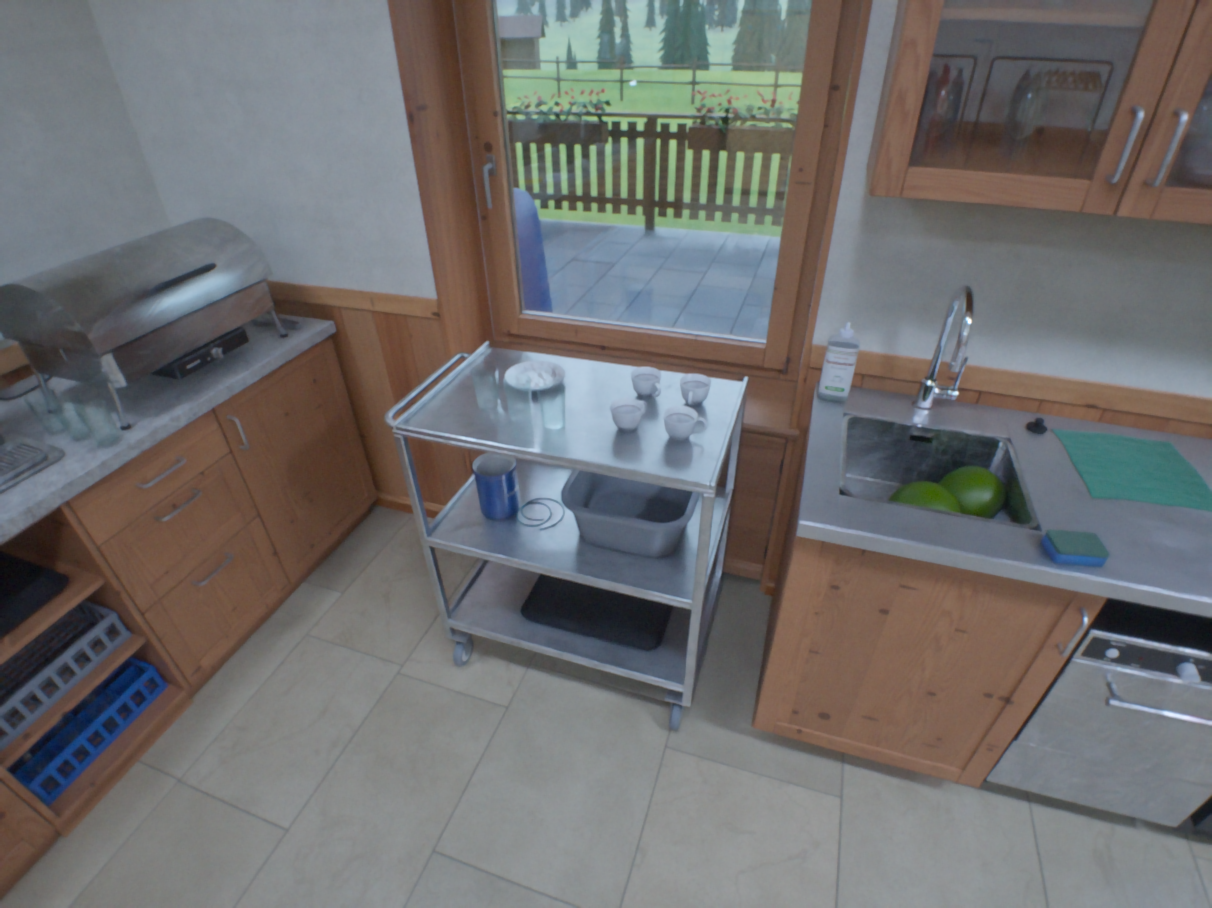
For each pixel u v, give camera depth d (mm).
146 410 1661
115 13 1807
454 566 2417
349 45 1647
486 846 1583
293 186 1957
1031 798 1649
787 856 1552
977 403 1649
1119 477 1357
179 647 1793
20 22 1661
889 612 1354
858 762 1751
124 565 1590
